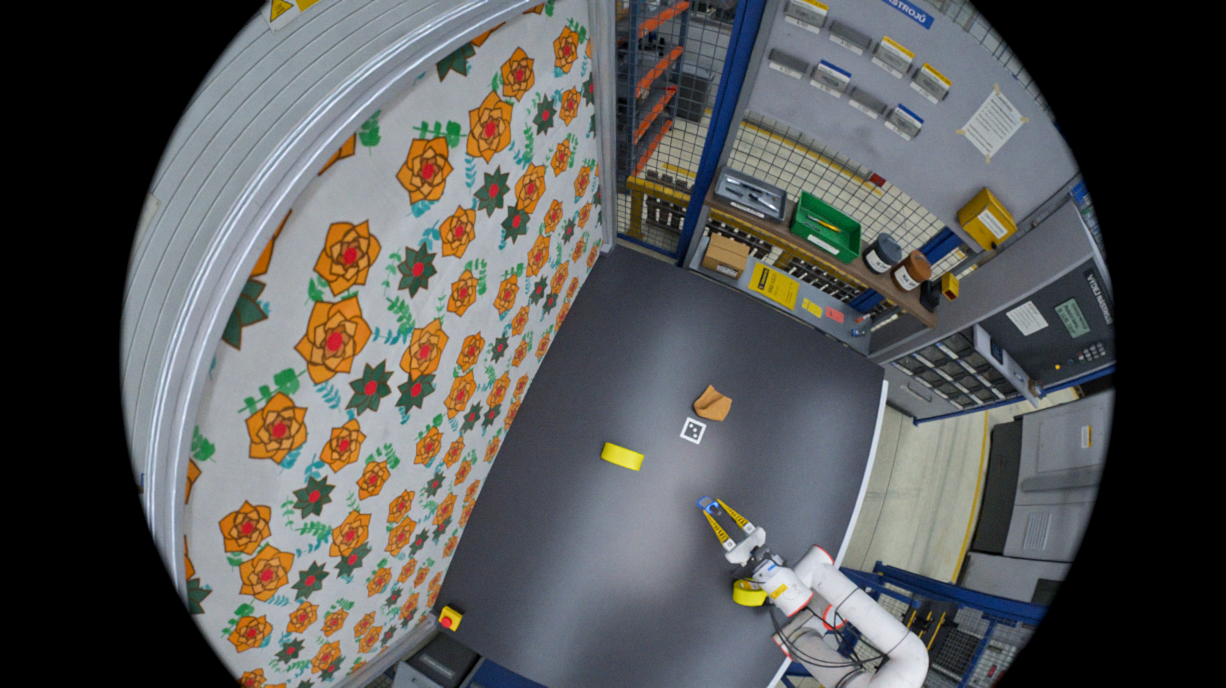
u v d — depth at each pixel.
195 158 0.204
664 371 1.084
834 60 0.533
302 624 0.259
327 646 0.314
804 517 0.937
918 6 0.231
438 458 0.647
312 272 0.237
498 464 0.997
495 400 0.847
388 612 0.551
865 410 1.038
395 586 0.572
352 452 0.377
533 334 0.928
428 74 0.242
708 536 0.932
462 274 0.507
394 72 0.185
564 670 0.786
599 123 0.674
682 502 0.965
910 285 0.931
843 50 0.489
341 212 0.242
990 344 0.750
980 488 1.534
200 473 0.126
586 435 1.026
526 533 0.934
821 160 2.425
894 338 1.326
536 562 0.907
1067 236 0.284
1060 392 1.717
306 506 0.292
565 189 0.718
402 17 0.510
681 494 0.972
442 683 0.915
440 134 0.316
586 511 0.958
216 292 0.120
